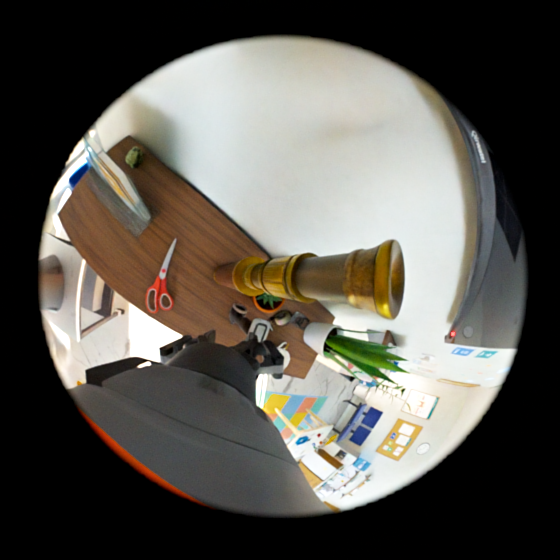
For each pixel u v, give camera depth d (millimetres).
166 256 311
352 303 62
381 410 1952
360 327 715
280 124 131
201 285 373
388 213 169
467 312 124
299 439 899
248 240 451
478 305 99
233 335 425
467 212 82
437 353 437
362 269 54
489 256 57
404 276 61
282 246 420
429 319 299
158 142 215
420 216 140
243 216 381
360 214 200
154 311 290
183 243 342
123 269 248
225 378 63
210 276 387
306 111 104
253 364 119
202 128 164
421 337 412
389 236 200
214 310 393
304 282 85
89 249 177
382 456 1084
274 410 1344
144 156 234
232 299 425
